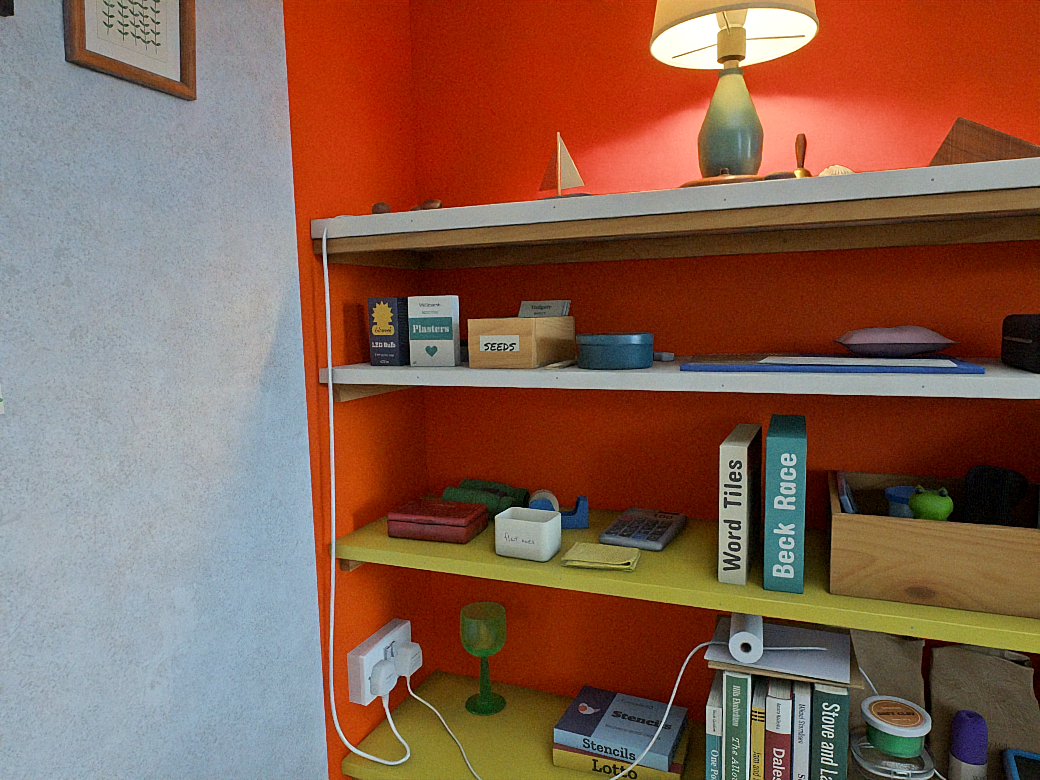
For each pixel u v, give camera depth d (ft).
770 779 2.968
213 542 2.922
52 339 2.281
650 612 4.083
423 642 4.557
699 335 3.792
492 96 4.079
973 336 3.313
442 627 4.644
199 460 2.844
